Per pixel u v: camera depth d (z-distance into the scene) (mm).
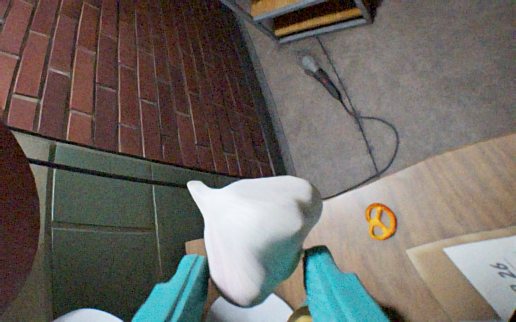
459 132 652
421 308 206
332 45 1097
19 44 619
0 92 540
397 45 850
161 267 480
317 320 82
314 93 1134
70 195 441
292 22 1228
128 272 437
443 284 198
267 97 1332
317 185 1028
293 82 1236
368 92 927
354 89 980
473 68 656
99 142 648
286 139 1203
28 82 594
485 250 185
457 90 675
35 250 257
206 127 945
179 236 540
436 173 224
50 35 700
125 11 956
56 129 591
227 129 1014
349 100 995
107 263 423
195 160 828
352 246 277
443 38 727
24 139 432
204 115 967
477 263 186
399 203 246
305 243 330
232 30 1508
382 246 248
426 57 760
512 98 588
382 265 242
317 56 1153
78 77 693
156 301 91
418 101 761
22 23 650
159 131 796
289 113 1220
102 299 386
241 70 1339
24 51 623
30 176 291
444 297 196
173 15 1168
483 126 616
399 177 254
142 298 427
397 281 226
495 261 180
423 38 776
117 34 876
